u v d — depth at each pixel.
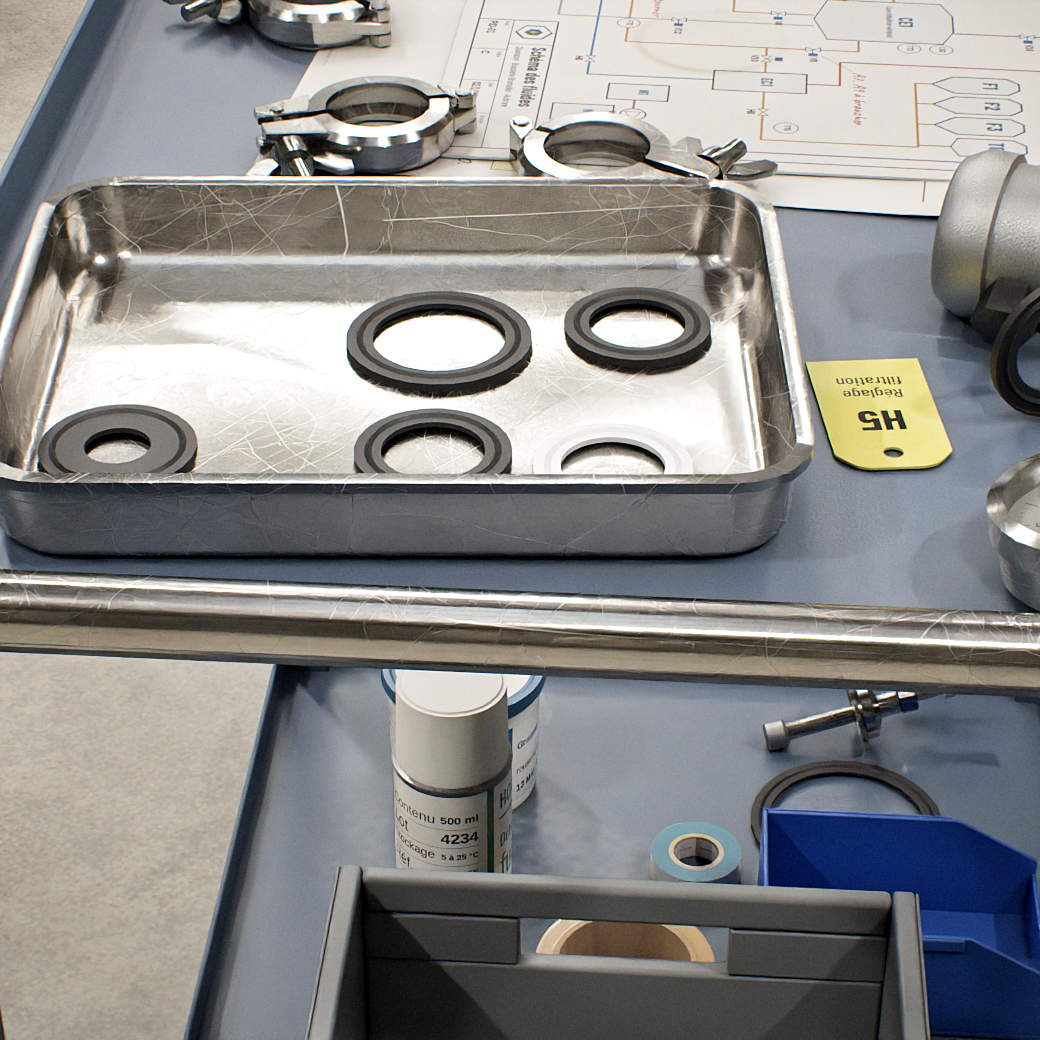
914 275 1.007
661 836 1.658
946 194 0.953
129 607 0.752
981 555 0.853
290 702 1.796
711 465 0.887
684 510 0.833
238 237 0.999
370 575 0.842
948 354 0.958
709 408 0.917
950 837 1.587
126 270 0.997
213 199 0.991
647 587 0.838
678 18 1.198
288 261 1.000
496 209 0.994
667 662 0.746
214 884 1.947
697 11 1.204
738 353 0.948
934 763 1.745
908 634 0.741
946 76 1.147
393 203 0.992
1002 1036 1.534
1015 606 0.830
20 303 0.913
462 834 1.478
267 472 0.883
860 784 1.727
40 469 0.884
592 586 0.838
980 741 1.764
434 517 0.834
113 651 0.806
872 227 1.039
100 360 0.943
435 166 1.078
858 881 1.611
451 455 0.892
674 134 1.099
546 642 0.746
